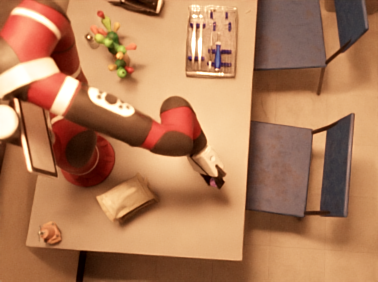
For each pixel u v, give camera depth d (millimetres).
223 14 1664
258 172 1797
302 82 2383
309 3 1990
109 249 1448
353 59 2419
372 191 2241
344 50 1768
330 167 1601
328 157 1640
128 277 2125
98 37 1422
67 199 1487
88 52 1620
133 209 1446
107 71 1602
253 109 2342
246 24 1655
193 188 1501
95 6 1667
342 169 1486
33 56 815
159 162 1522
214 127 1555
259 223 2195
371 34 2457
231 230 1468
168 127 960
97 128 887
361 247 2172
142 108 1569
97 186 1499
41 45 832
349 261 2155
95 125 879
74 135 1163
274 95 2362
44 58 839
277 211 1759
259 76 2388
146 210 1481
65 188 1496
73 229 1463
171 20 1656
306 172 1800
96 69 1604
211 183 1277
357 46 2438
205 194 1496
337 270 2144
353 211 2215
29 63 806
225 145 1539
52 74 834
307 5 1988
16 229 1418
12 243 1398
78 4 1668
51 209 1478
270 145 1826
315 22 1967
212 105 1575
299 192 1779
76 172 1329
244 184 1506
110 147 1522
